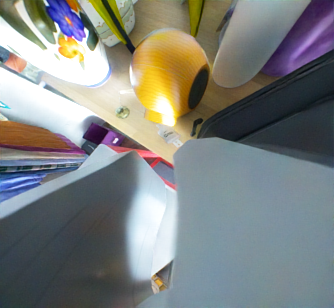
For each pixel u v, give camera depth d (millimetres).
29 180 517
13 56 417
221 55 116
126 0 154
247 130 68
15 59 420
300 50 109
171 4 176
